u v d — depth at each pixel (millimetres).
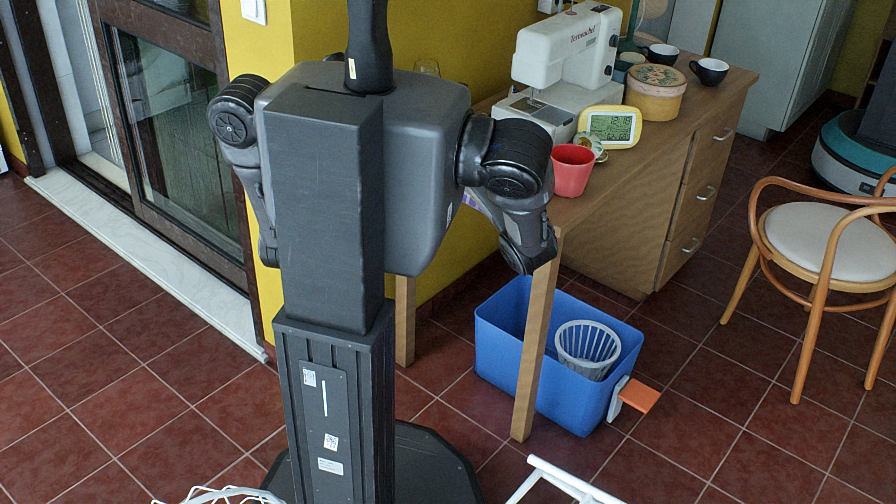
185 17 2021
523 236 1266
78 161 3172
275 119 925
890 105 3063
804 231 2215
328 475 1306
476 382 2289
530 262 1348
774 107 3578
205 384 2229
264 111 922
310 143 931
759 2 3404
